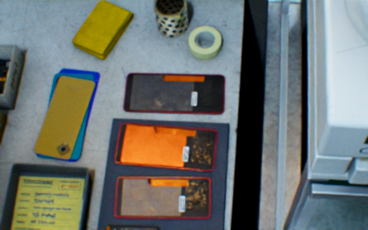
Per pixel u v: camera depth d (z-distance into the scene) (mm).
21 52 1004
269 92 935
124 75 969
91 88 956
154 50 987
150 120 920
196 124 912
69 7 1040
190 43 966
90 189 883
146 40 997
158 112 932
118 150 898
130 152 895
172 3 991
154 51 986
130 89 954
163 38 997
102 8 1012
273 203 853
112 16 1002
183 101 938
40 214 864
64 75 974
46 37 1014
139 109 937
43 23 1028
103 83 965
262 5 1077
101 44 977
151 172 881
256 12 1098
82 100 947
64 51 998
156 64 975
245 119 1520
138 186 870
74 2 1045
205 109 929
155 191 865
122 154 895
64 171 882
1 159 915
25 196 879
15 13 1043
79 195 874
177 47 987
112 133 914
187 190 863
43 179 889
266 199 856
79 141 916
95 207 870
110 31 988
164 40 995
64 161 907
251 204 1728
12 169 873
